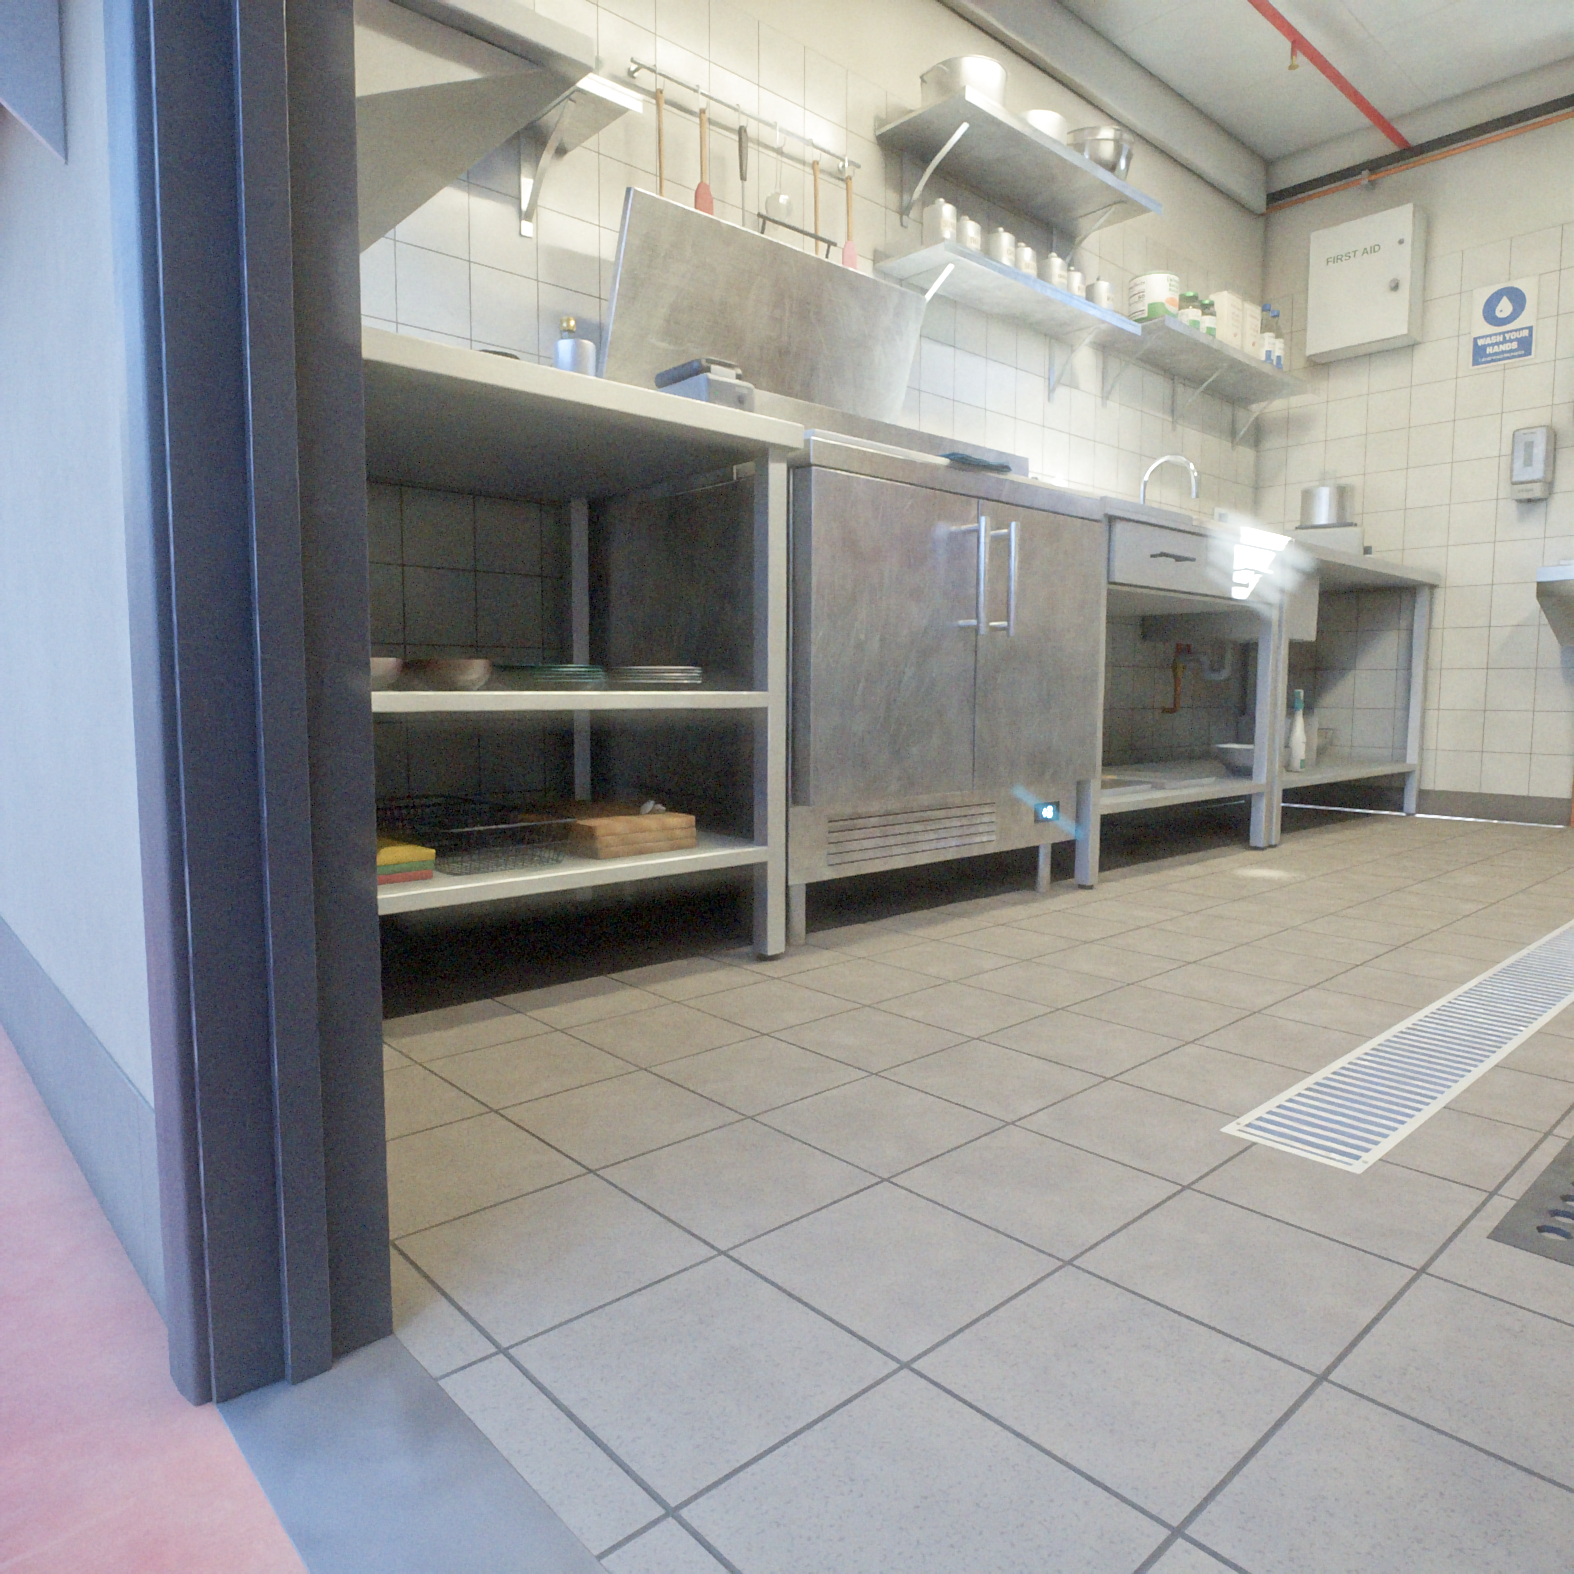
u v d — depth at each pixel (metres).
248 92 0.638
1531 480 3.618
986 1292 0.827
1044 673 2.269
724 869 2.014
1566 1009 1.562
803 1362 0.740
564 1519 0.597
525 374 1.423
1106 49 3.484
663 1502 0.611
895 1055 1.366
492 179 2.106
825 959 1.851
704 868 1.720
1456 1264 0.865
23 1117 1.151
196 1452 0.646
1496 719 3.817
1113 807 2.542
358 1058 0.738
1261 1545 0.579
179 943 0.663
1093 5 3.303
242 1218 0.693
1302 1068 1.319
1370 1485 0.623
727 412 1.654
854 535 1.858
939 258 2.757
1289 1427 0.673
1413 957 1.870
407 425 1.607
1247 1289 0.830
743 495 1.911
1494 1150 1.081
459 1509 0.603
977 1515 0.601
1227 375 3.901
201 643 0.654
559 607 2.274
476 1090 1.240
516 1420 0.679
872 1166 1.047
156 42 0.615
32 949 1.209
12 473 1.117
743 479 1.910
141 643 0.655
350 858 0.725
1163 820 3.843
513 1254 0.880
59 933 1.053
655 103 2.345
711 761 2.024
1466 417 3.829
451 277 2.065
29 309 0.983
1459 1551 0.573
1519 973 1.764
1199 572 2.712
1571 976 1.748
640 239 2.160
